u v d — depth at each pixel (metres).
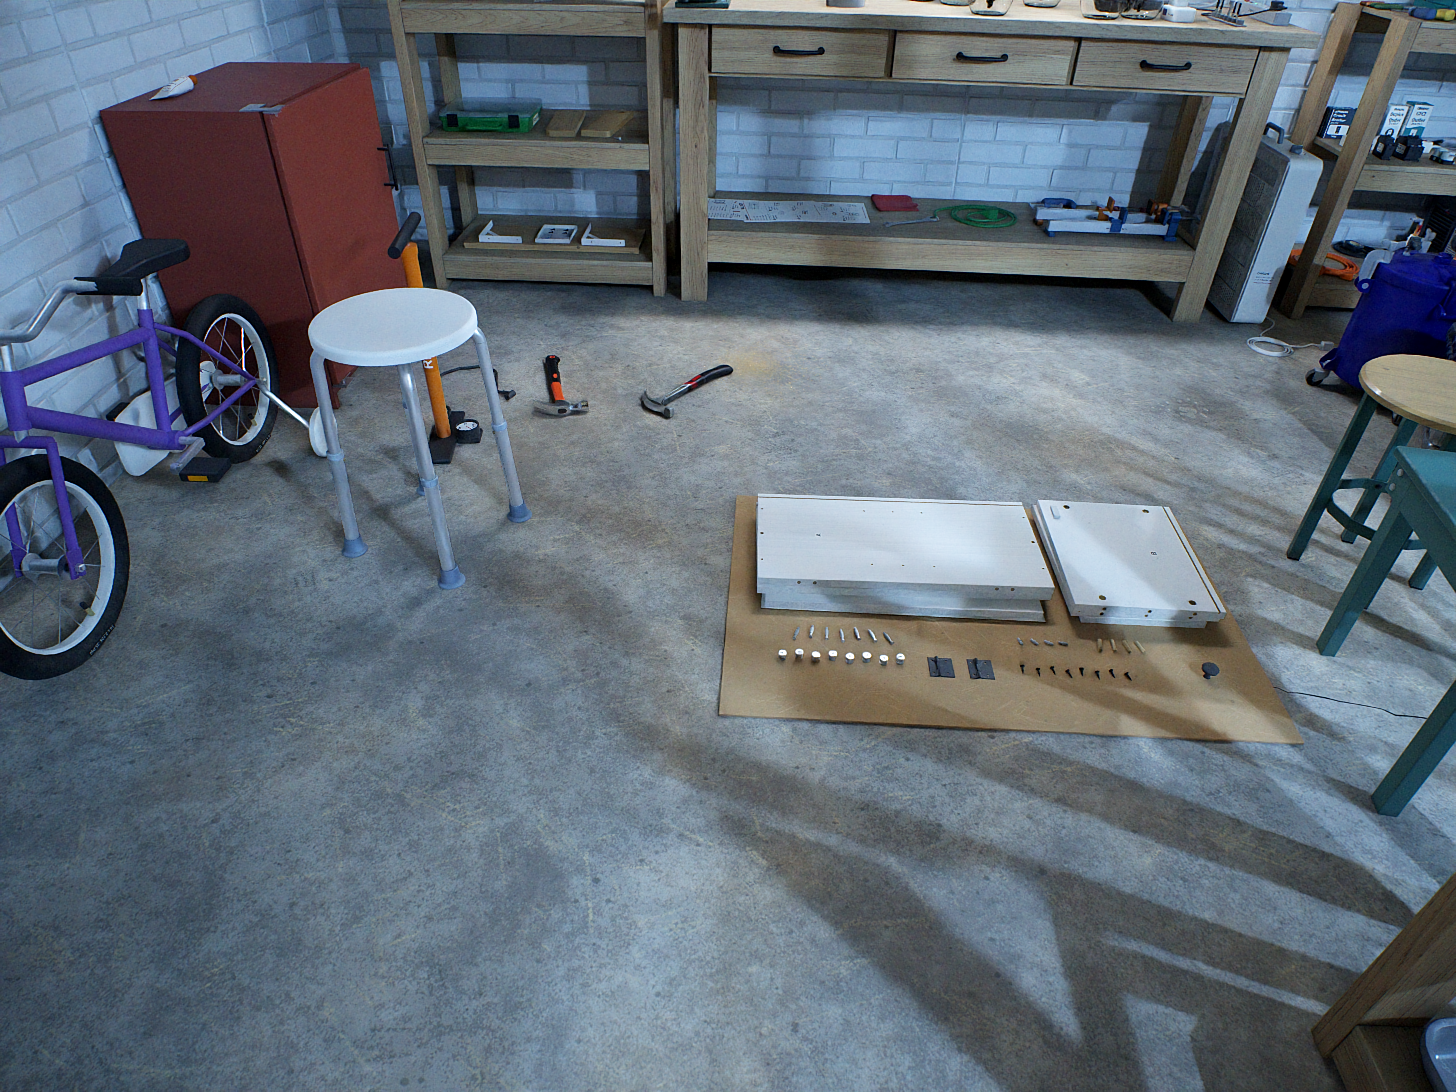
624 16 2.591
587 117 3.077
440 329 1.668
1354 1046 1.094
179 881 1.329
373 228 2.568
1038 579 1.829
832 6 2.558
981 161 3.228
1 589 1.839
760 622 1.798
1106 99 3.081
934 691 1.657
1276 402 2.587
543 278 3.093
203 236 2.175
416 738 1.556
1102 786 1.499
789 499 2.039
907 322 2.975
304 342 2.337
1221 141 3.075
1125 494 2.193
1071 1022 1.190
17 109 1.807
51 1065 1.117
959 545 1.915
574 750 1.542
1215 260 2.891
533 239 3.145
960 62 2.574
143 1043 1.143
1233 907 1.325
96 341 2.070
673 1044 1.162
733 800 1.467
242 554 1.949
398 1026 1.171
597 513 2.092
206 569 1.906
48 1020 1.162
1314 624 1.828
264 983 1.211
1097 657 1.734
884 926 1.297
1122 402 2.566
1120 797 1.482
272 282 2.240
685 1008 1.199
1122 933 1.292
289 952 1.247
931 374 2.680
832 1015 1.195
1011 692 1.658
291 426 2.381
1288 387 2.665
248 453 2.204
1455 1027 1.043
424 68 3.139
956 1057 1.154
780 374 2.662
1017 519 1.994
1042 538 1.999
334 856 1.370
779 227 2.966
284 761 1.510
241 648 1.721
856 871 1.367
